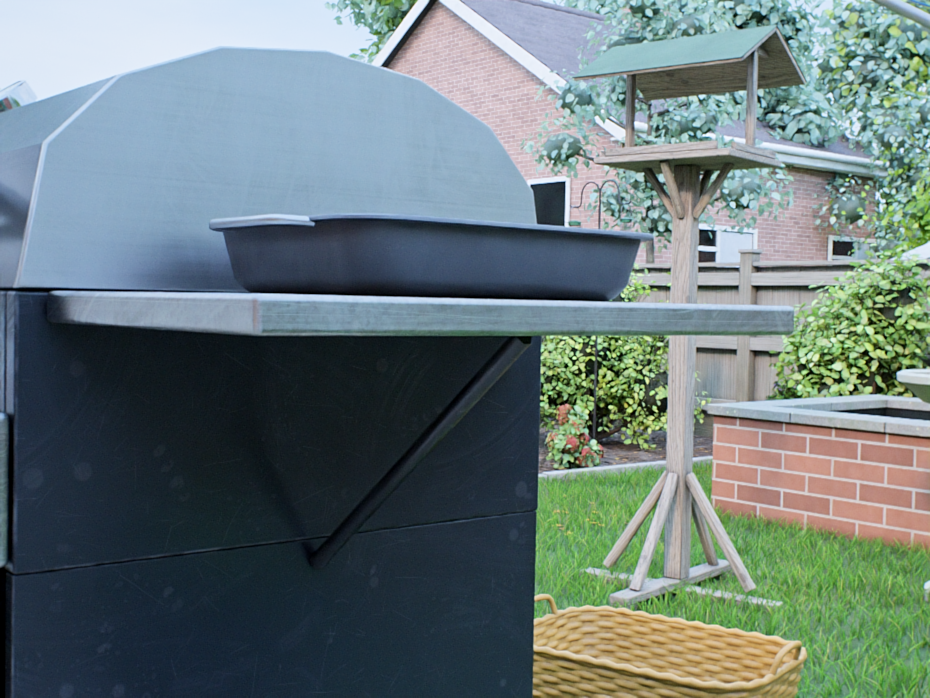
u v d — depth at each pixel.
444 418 0.862
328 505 1.011
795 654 2.197
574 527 4.676
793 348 6.531
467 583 1.113
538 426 1.158
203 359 0.934
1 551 0.844
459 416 0.858
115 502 0.894
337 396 1.013
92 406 0.880
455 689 1.109
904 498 4.367
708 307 0.847
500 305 0.725
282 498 0.983
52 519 0.864
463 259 0.774
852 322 6.257
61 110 0.906
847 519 4.550
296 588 0.997
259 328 0.623
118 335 0.890
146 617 0.915
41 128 0.898
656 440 7.524
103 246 0.877
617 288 0.871
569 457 6.105
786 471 4.761
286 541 0.991
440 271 0.765
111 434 0.889
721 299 7.796
